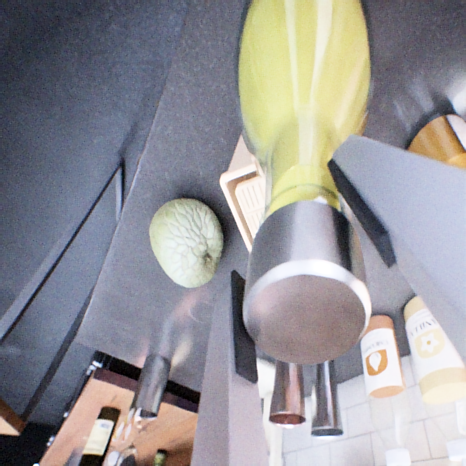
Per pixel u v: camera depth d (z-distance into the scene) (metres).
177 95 0.268
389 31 0.233
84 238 1.504
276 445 0.708
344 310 0.052
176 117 0.282
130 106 1.026
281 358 0.067
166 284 0.481
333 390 0.602
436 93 0.265
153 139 0.299
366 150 0.052
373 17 0.227
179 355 0.686
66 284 1.801
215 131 0.291
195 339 0.624
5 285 1.828
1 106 1.055
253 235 0.277
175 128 0.290
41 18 0.872
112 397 0.874
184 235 0.309
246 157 0.241
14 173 1.247
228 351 0.057
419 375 0.446
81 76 0.971
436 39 0.237
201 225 0.324
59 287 1.827
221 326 0.064
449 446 0.389
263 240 0.052
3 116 1.080
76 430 1.197
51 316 2.088
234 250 0.419
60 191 1.299
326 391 0.595
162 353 0.679
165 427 1.144
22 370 2.842
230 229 0.389
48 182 1.268
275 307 0.052
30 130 1.110
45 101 1.033
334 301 0.050
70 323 2.157
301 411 0.497
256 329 0.058
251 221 0.268
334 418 0.564
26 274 1.741
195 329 0.592
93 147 1.142
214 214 0.345
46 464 1.889
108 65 0.943
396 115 0.278
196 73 0.255
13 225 1.460
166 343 0.641
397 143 0.298
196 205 0.325
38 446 4.273
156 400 0.653
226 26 0.232
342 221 0.053
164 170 0.325
